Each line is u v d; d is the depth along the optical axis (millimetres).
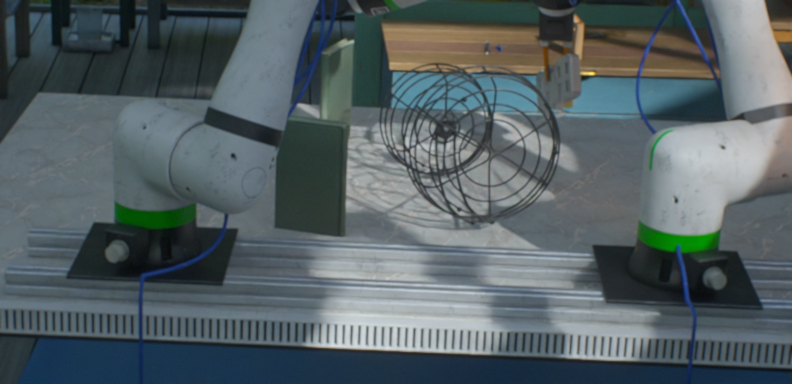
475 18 5834
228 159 2715
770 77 2942
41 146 3606
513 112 5254
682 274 2838
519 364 4018
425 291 2858
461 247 3048
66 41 7279
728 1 2987
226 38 7611
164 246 2894
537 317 2869
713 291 2889
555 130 3205
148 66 7137
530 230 3259
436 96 5224
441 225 3265
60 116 3805
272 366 3953
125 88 6826
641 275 2906
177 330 2843
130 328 2843
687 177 2828
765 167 2878
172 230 2883
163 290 2873
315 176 3161
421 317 2860
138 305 2862
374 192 3423
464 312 2869
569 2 3460
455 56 5265
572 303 2860
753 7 2984
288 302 2868
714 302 2845
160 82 6932
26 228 3161
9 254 3040
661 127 3913
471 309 2867
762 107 2926
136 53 7319
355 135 3764
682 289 2879
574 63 3476
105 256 2924
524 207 3202
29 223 3186
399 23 5623
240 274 2890
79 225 3187
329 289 2860
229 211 2749
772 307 2856
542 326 2850
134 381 3852
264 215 3276
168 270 2838
